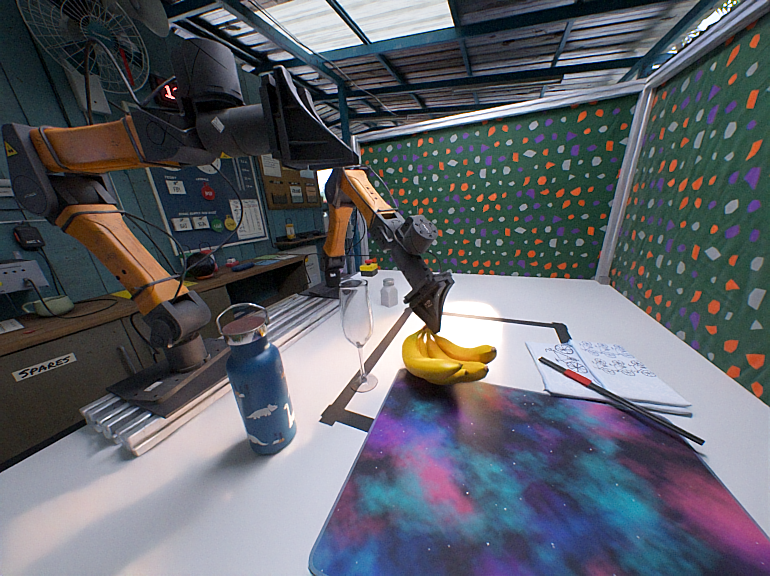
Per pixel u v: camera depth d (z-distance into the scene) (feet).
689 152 1.982
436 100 13.444
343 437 1.275
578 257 3.270
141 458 1.235
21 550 0.916
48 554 0.900
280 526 0.933
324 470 1.121
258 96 6.666
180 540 0.913
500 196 3.388
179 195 5.174
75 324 3.174
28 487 1.135
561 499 0.952
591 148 2.877
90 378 3.369
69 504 1.054
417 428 1.288
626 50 8.205
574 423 1.260
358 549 0.850
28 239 3.492
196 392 1.445
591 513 0.906
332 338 2.245
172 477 1.135
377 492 1.014
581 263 3.279
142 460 1.224
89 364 3.349
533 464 1.081
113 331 3.534
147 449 1.269
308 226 8.841
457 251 3.855
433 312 1.734
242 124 1.029
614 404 1.368
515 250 3.534
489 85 9.989
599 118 2.771
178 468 1.173
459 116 3.192
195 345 1.600
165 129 1.047
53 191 1.238
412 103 14.102
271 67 9.904
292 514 0.967
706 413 1.281
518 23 6.651
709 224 1.743
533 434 1.216
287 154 1.005
